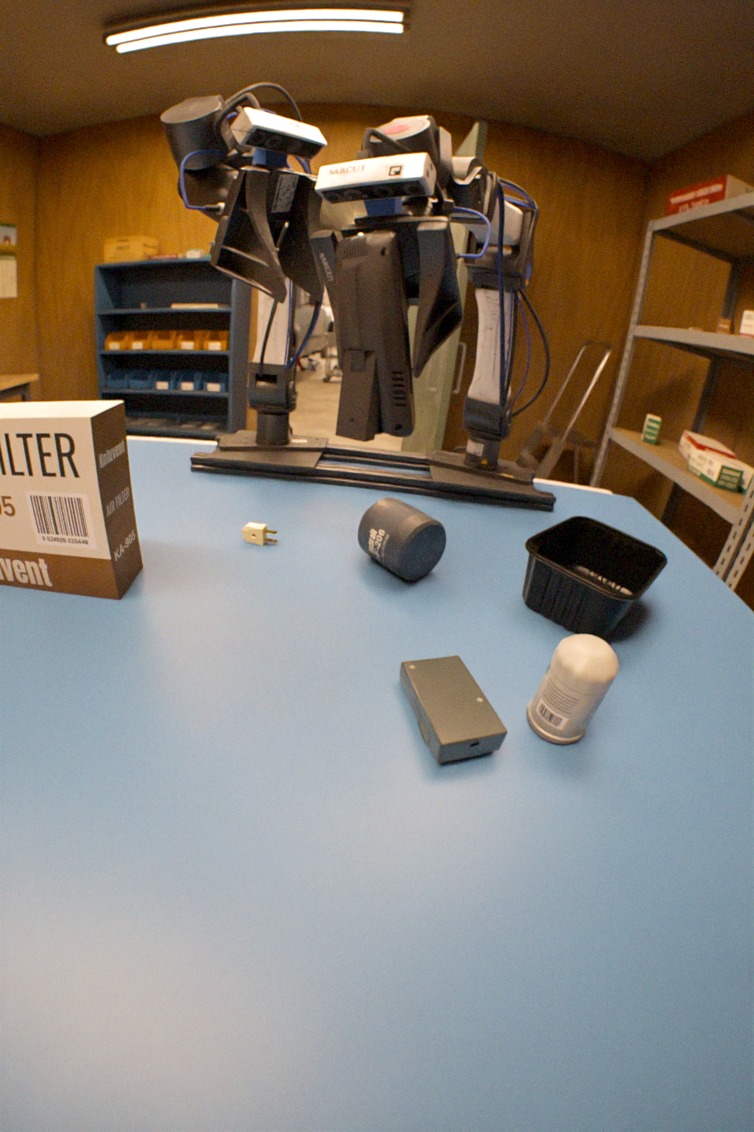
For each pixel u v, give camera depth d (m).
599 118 1.474
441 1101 0.114
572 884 0.225
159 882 0.204
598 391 2.469
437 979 0.174
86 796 0.242
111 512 0.405
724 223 0.985
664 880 0.219
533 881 0.228
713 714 0.362
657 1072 0.111
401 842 0.253
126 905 0.186
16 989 0.123
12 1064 0.088
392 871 0.234
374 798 0.282
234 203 0.306
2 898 0.164
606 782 0.298
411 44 1.178
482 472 0.813
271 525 0.628
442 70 1.355
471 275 0.614
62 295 2.318
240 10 0.913
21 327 2.266
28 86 1.171
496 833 0.261
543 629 0.476
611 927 0.195
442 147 0.309
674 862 0.230
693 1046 0.118
